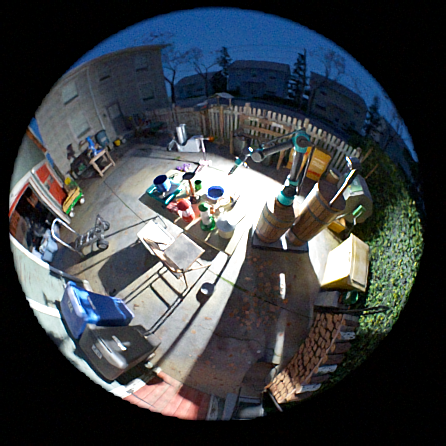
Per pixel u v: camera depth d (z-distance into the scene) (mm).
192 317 1193
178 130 2666
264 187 2283
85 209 2319
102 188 2711
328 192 846
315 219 962
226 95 2076
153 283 1432
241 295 1332
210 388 478
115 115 3937
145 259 1624
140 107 4846
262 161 2588
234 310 1228
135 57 1871
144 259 1624
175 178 1453
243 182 2375
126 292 1322
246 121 2756
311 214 987
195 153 3094
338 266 1054
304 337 847
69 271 1324
